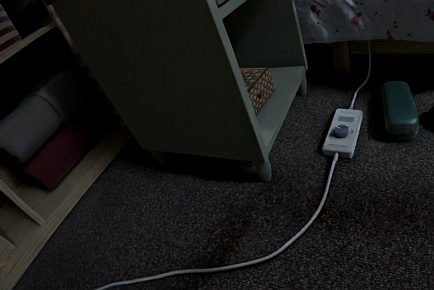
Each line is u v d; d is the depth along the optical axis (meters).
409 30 0.459
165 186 0.618
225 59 0.344
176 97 0.443
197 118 0.459
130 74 0.452
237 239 0.452
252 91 0.523
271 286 0.371
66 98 0.677
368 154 0.485
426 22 0.420
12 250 0.552
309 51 0.887
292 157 0.551
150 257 0.481
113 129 0.856
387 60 0.696
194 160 0.653
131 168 0.721
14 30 0.565
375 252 0.350
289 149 0.571
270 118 0.529
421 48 0.572
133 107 0.523
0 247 0.524
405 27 0.462
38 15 0.818
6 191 0.526
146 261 0.476
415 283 0.294
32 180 0.716
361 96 0.618
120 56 0.428
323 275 0.355
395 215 0.378
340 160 0.500
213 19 0.307
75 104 0.711
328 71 0.751
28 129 0.601
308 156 0.537
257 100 0.542
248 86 0.532
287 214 0.455
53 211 0.632
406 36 0.475
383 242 0.355
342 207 0.426
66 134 0.715
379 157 0.470
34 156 0.664
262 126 0.518
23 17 0.754
